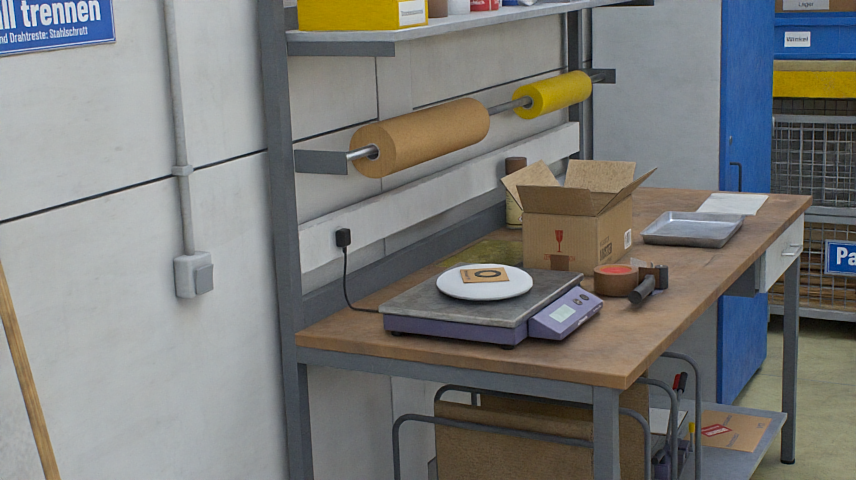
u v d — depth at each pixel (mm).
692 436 3722
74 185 2175
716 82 4152
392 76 3142
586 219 3050
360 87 3014
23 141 2064
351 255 3032
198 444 2542
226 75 2539
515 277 2726
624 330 2643
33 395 2017
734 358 4511
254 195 2655
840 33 5009
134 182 2313
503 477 2901
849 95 4996
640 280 2942
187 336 2485
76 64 2160
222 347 2591
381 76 3093
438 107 3046
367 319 2797
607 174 3345
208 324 2543
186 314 2477
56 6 2104
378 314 2832
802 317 5664
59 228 2150
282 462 2824
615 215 3170
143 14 2303
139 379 2365
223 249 2571
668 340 2606
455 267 2942
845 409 4557
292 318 2717
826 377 4891
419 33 2589
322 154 2635
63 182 2151
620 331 2638
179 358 2467
